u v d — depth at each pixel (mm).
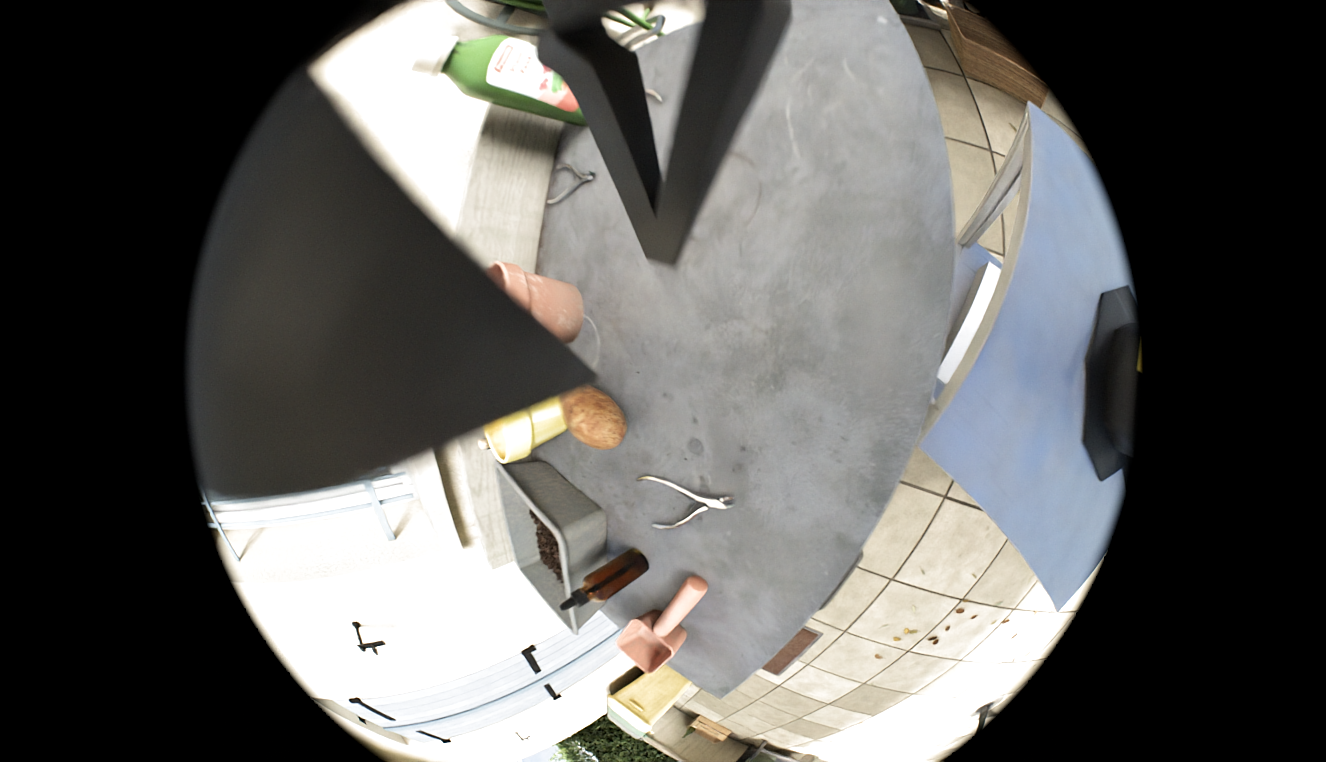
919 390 136
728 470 233
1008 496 128
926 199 113
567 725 1146
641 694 1275
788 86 149
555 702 903
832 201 156
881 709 518
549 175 370
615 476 331
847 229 153
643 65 235
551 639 766
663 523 289
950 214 104
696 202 60
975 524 519
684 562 276
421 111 221
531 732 788
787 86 150
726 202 207
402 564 354
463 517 471
